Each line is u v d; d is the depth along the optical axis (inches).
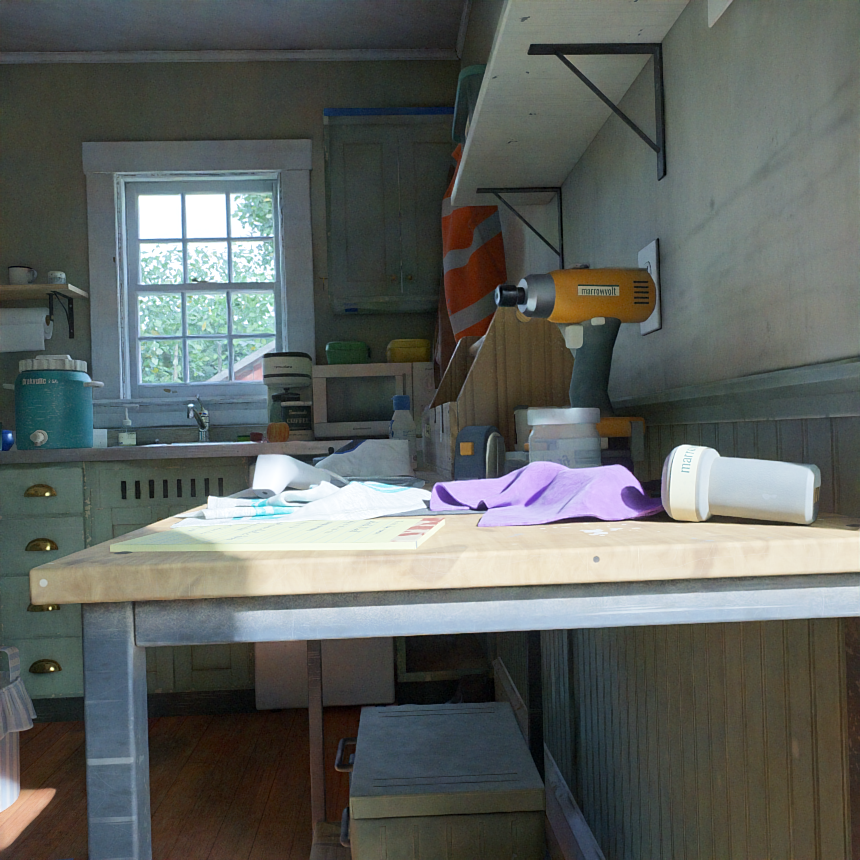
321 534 19.97
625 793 48.43
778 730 28.89
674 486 21.01
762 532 19.04
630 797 47.47
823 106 24.90
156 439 122.99
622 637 48.05
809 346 26.15
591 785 56.80
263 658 102.12
